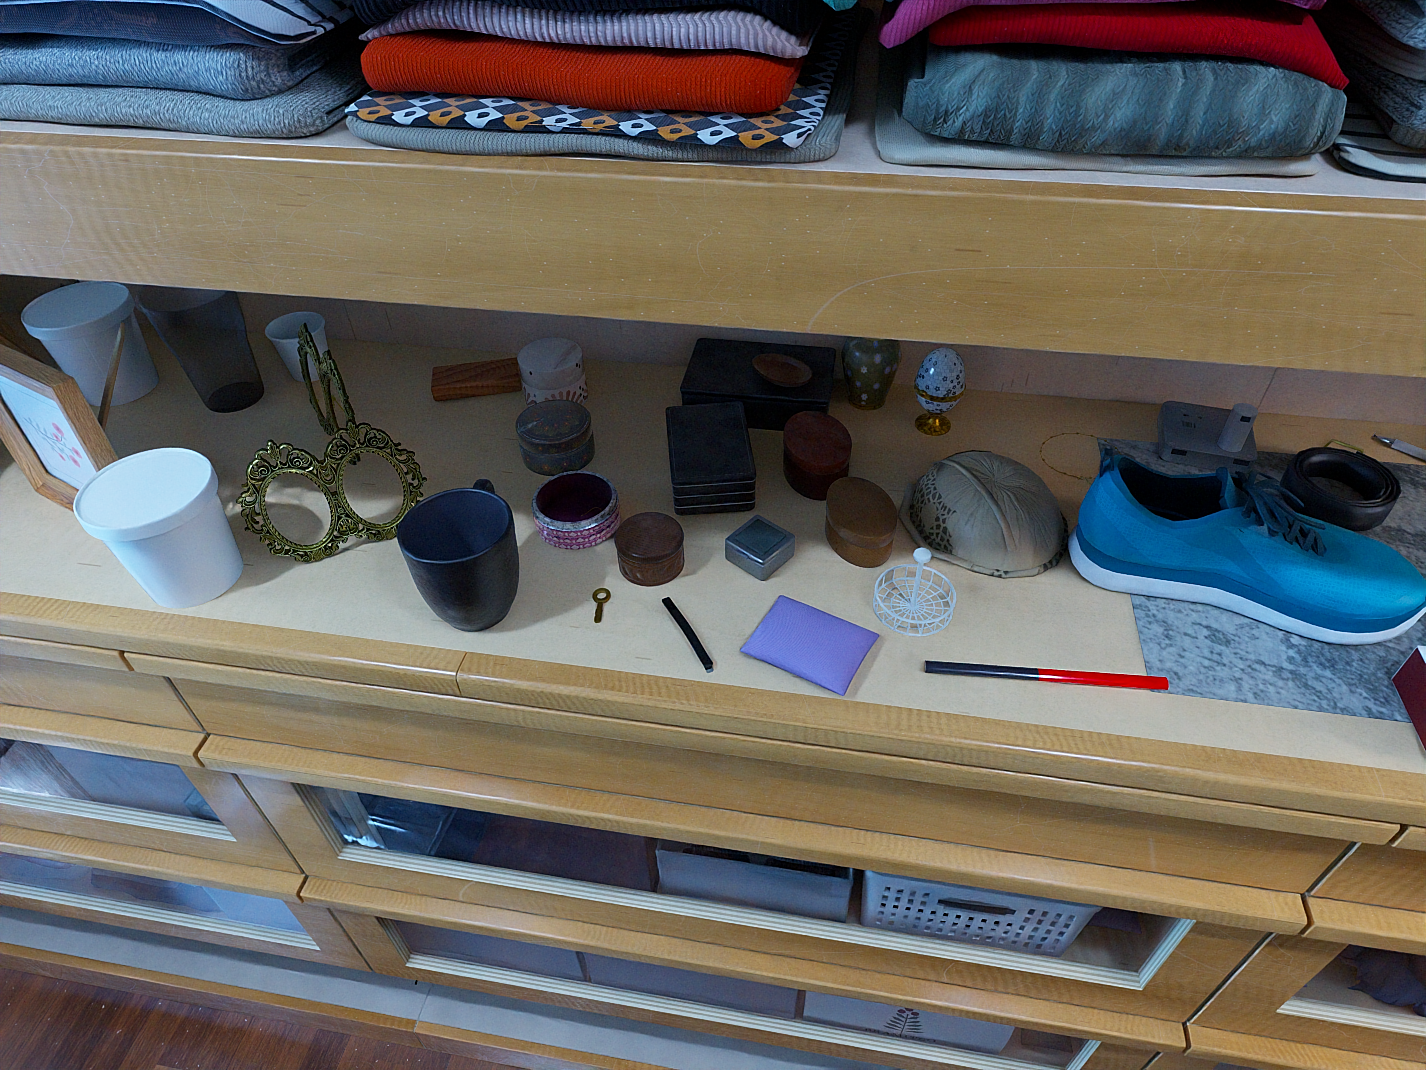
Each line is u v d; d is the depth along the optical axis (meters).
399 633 0.745
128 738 0.894
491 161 0.451
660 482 0.880
